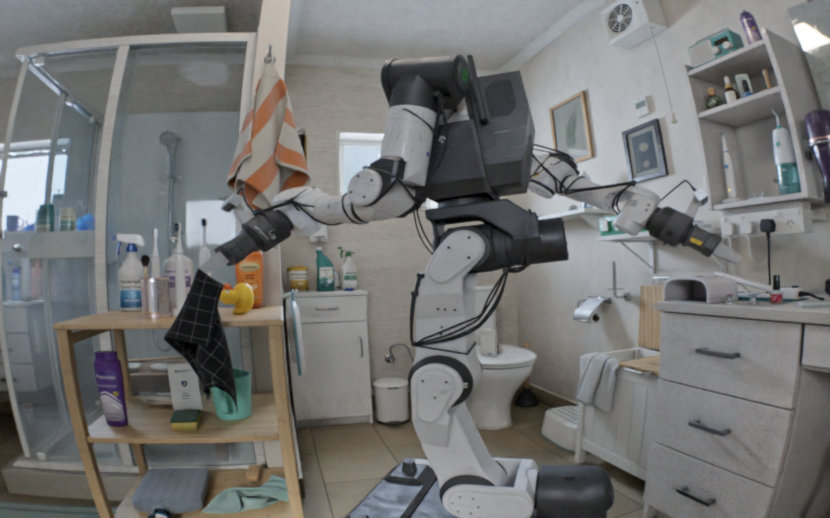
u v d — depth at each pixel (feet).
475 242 2.996
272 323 3.112
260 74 4.469
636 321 5.668
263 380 4.427
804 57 2.949
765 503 2.285
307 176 4.655
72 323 2.720
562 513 2.816
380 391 7.088
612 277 6.145
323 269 7.346
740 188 3.897
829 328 2.070
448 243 3.052
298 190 3.096
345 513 4.120
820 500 2.519
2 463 4.173
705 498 2.828
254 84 4.452
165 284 3.281
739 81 3.351
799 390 2.282
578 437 5.146
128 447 4.127
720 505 2.668
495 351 6.497
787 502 2.322
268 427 3.280
